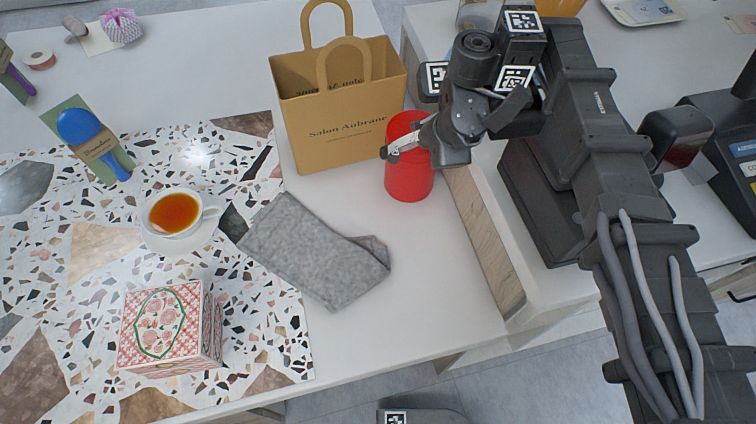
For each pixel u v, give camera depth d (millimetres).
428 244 764
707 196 649
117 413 603
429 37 838
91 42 1033
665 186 657
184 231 696
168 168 835
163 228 707
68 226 761
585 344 1407
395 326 683
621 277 238
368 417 1272
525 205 592
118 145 775
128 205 788
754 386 1350
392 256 749
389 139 690
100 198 794
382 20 2319
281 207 778
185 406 610
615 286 239
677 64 815
